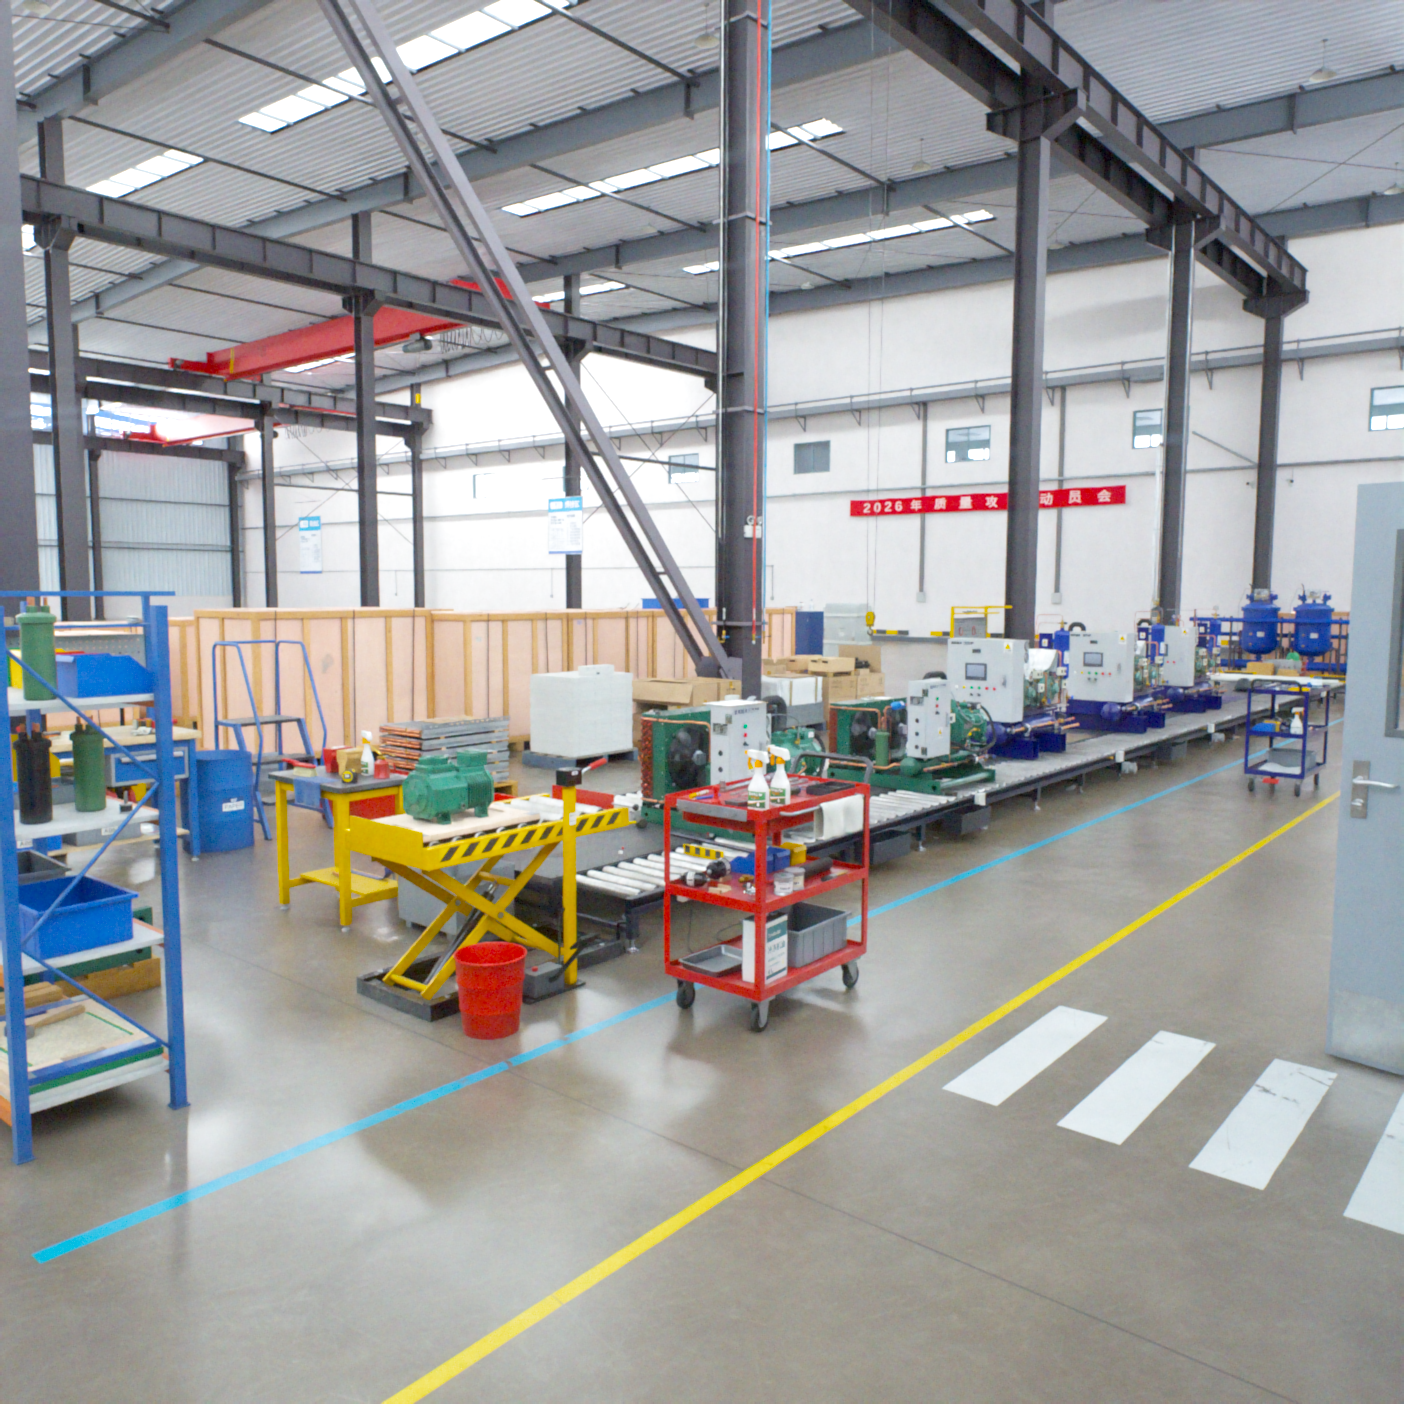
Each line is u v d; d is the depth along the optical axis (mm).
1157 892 6298
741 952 4612
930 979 4877
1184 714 12976
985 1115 3617
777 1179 3220
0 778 3186
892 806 7361
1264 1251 2878
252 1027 4315
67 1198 3104
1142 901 6114
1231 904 6063
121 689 3498
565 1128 3518
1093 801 9006
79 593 6495
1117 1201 3111
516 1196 3124
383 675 10988
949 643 9699
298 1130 3498
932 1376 2416
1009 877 6613
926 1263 2821
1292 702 14920
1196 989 4768
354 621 10677
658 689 11392
